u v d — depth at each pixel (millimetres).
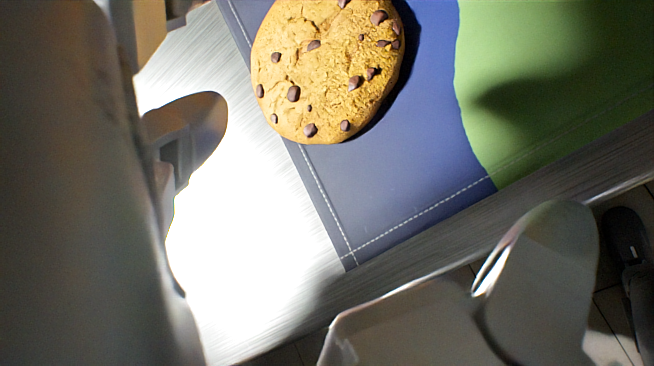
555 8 167
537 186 172
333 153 218
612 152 159
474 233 184
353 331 60
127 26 74
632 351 871
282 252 237
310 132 213
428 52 193
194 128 137
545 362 58
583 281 71
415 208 196
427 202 193
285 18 220
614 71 157
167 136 127
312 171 225
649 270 464
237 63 254
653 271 449
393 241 201
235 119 255
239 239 253
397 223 200
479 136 182
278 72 222
